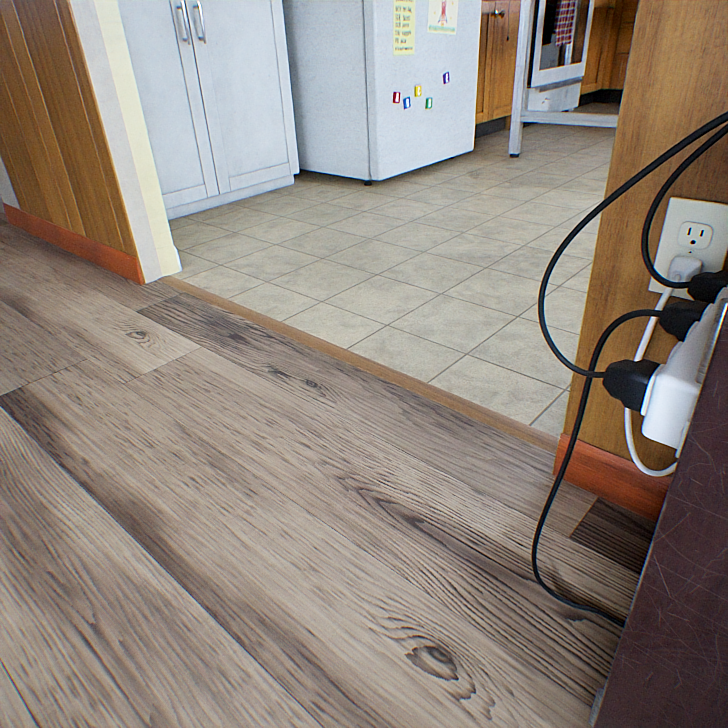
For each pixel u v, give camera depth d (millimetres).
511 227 1964
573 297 1465
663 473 729
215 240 1993
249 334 1373
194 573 777
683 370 353
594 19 3855
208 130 2186
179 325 1432
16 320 1503
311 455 978
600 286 733
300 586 751
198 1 1997
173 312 1500
